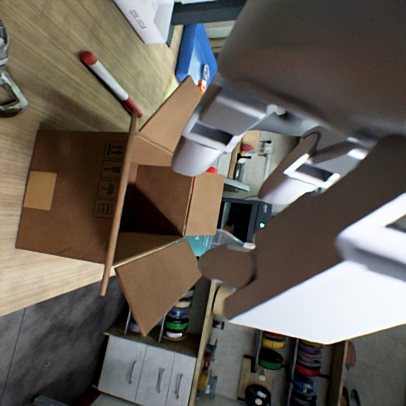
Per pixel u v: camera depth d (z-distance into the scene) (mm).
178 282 303
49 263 289
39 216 240
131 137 148
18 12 215
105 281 146
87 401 1951
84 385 2011
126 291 212
